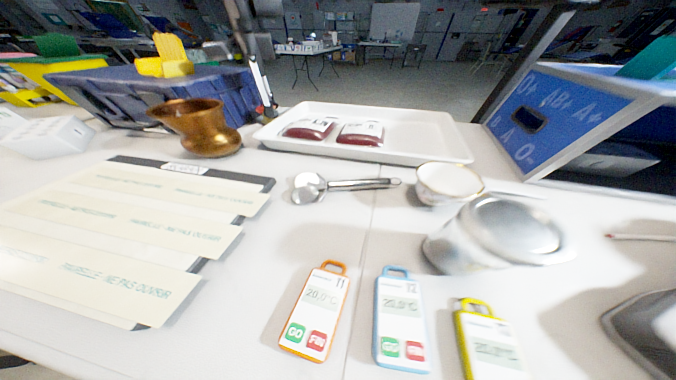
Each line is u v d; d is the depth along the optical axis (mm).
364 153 379
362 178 358
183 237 228
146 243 222
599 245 251
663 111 432
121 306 171
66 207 263
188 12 11725
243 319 180
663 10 5641
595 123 257
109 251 213
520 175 363
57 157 397
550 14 427
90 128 481
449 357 161
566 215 292
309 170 375
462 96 3156
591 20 8476
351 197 316
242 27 339
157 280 189
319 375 152
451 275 216
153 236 229
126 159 363
